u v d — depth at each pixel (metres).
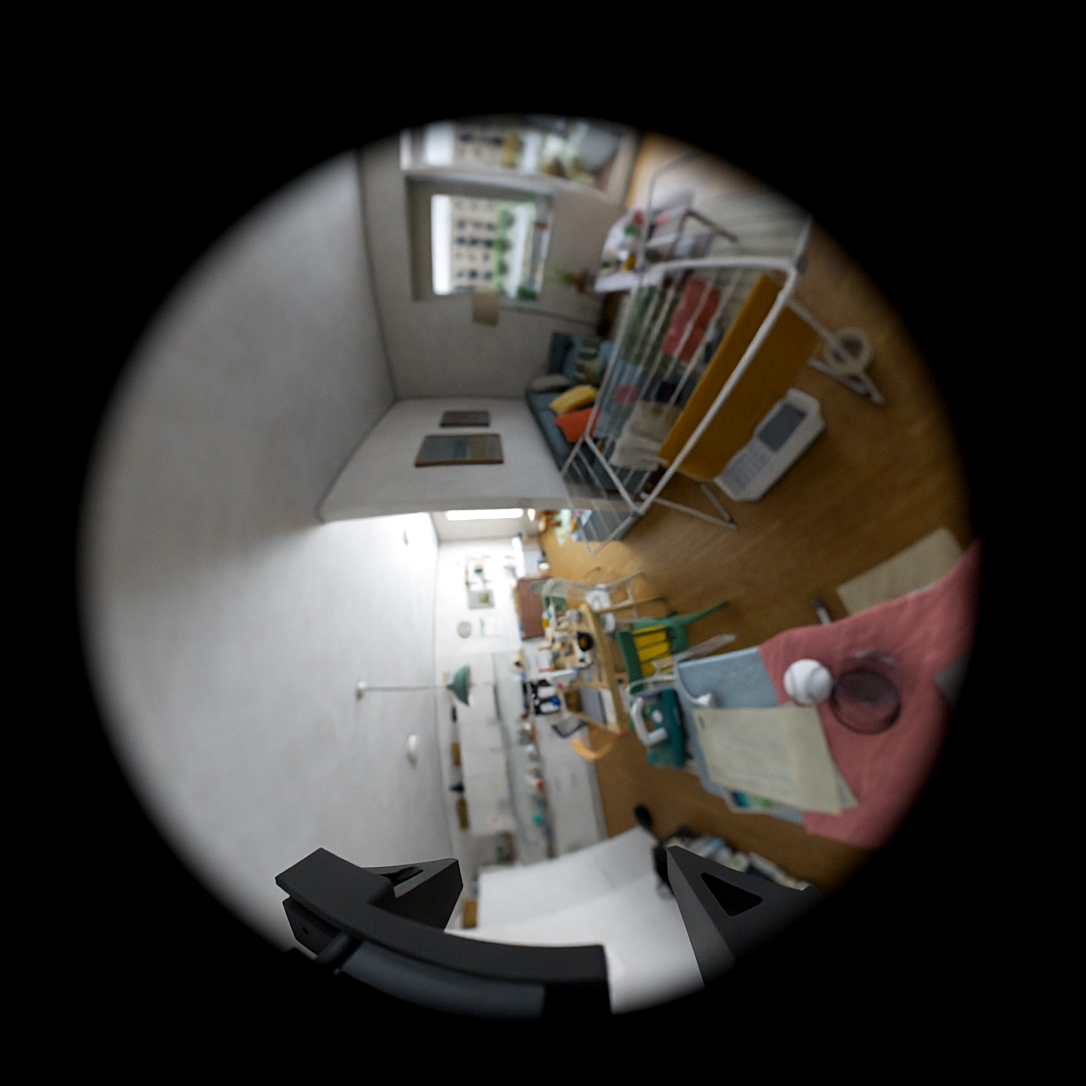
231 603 0.477
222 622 0.427
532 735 2.812
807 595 0.546
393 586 2.269
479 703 3.051
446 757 2.738
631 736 1.797
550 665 2.206
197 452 0.291
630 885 0.699
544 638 4.111
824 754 0.122
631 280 0.686
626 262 0.621
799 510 0.559
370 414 1.575
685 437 0.412
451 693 3.320
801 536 0.564
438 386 2.102
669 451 0.458
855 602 0.354
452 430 1.725
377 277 0.916
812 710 0.162
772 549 0.702
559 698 1.947
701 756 0.357
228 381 0.319
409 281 1.043
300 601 0.892
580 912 0.566
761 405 0.305
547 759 2.536
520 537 4.974
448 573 4.534
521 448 1.672
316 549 1.054
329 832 0.538
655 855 0.739
